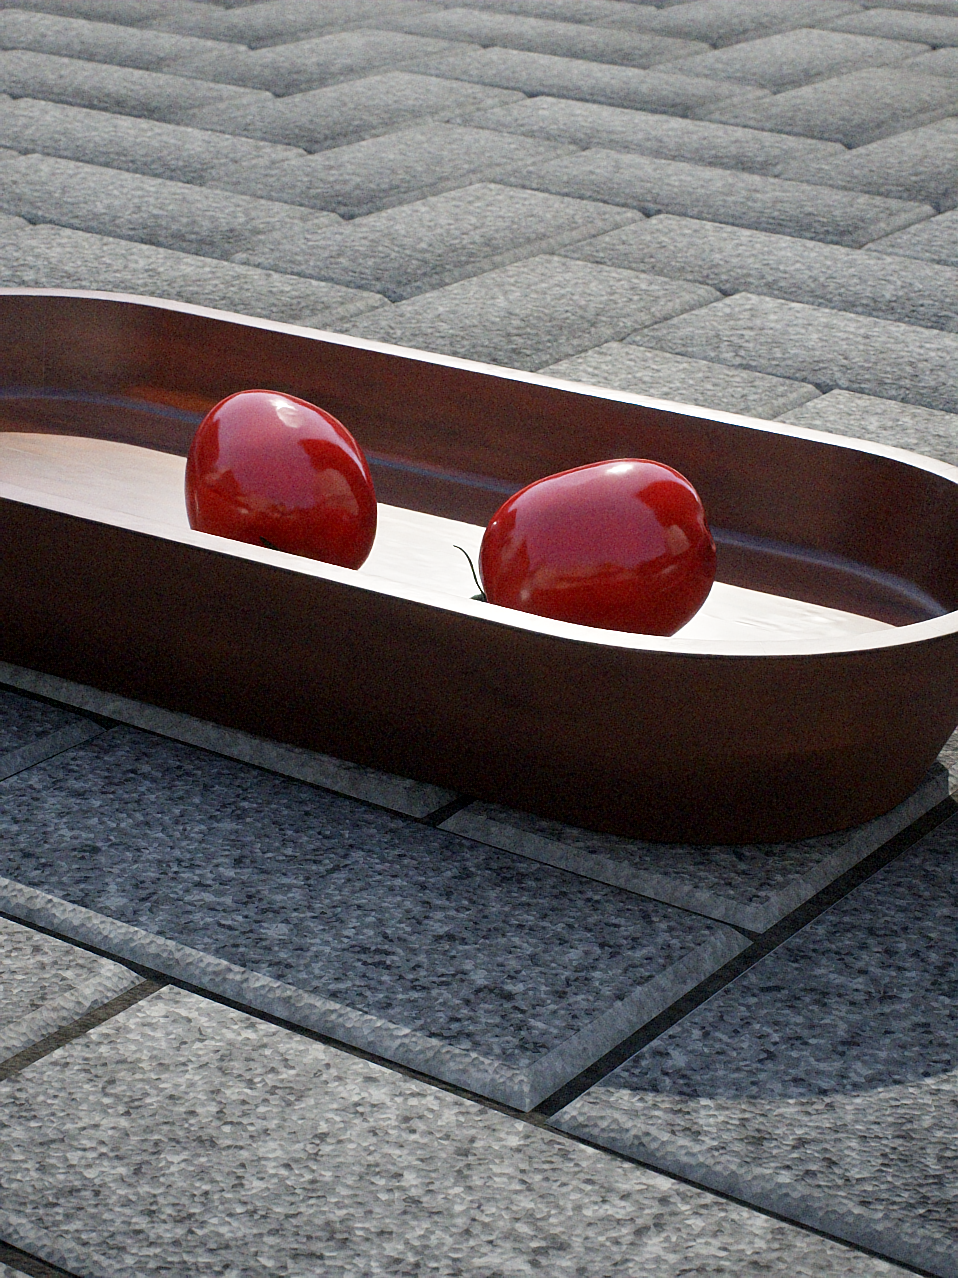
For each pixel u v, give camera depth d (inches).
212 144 62.40
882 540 34.37
